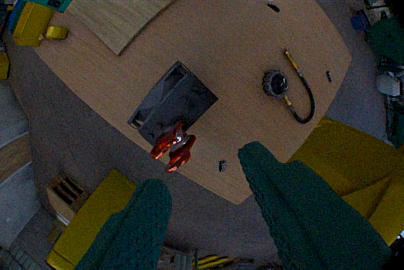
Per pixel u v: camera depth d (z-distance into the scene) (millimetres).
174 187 1491
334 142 491
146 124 197
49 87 1111
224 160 380
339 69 258
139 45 283
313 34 235
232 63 293
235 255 2273
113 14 236
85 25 240
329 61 256
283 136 350
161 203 57
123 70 305
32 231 1374
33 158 1594
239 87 312
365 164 248
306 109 318
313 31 231
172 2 237
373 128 1093
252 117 336
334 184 285
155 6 234
